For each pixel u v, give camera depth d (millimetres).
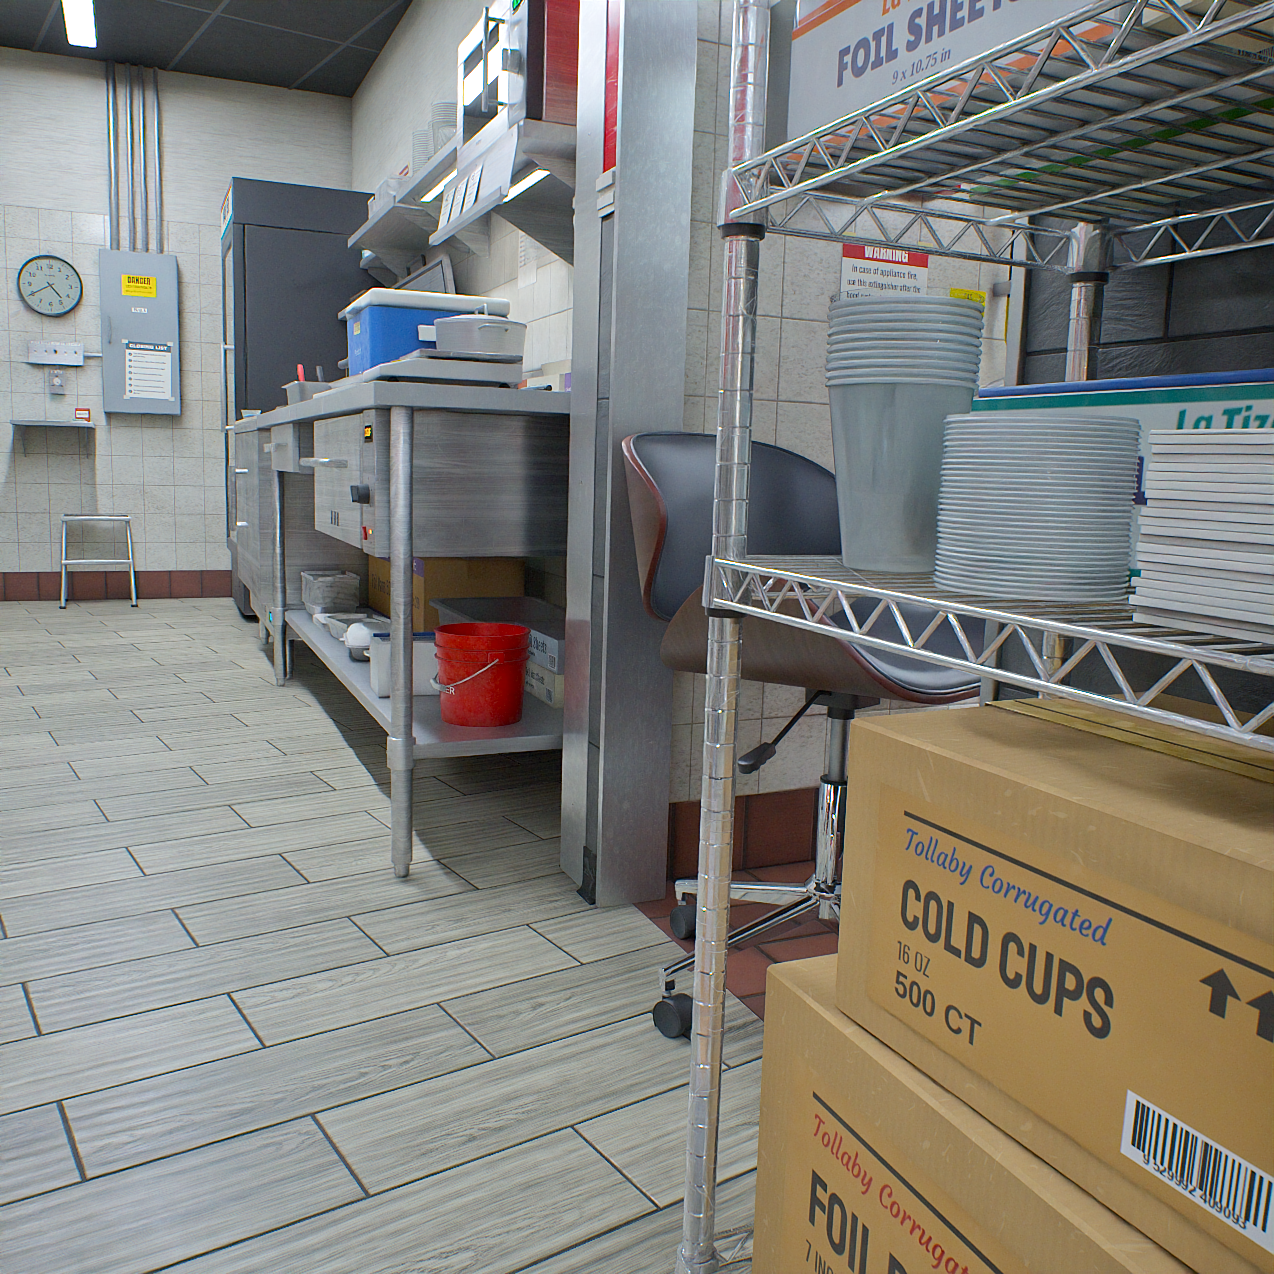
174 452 5974
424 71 4596
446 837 2359
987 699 1069
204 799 2561
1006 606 570
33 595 5801
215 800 2556
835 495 1895
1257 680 814
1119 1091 532
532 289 3450
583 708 2054
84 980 1662
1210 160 696
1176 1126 504
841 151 710
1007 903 595
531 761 2983
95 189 5637
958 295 2230
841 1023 730
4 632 4781
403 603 2036
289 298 5090
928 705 2354
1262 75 525
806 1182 768
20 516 5722
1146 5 466
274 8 4858
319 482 2652
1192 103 593
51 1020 1541
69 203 5600
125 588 5976
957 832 628
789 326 2087
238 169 5892
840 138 699
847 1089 721
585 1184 1230
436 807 2561
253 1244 1115
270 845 2273
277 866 2159
